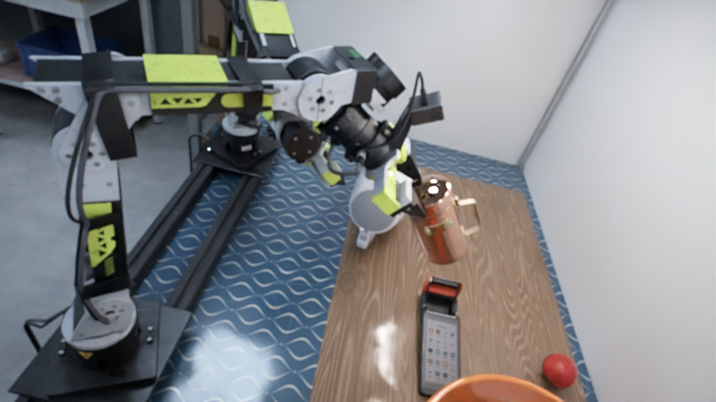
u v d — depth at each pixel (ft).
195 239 2.992
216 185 3.477
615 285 2.760
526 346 2.875
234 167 3.462
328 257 3.126
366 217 2.878
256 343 2.484
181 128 8.330
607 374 2.633
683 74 2.598
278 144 3.858
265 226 3.235
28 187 6.332
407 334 2.750
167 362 2.290
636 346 2.452
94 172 1.384
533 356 2.823
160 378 2.218
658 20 2.965
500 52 4.044
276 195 3.538
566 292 3.303
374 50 4.183
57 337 2.119
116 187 1.456
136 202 6.563
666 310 2.300
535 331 2.992
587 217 3.265
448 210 1.991
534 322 3.055
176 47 7.803
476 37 3.985
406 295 3.000
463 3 3.812
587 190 3.354
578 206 3.428
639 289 2.538
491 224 3.849
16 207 5.998
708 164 2.254
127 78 1.283
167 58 1.416
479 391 1.651
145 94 1.287
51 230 5.824
